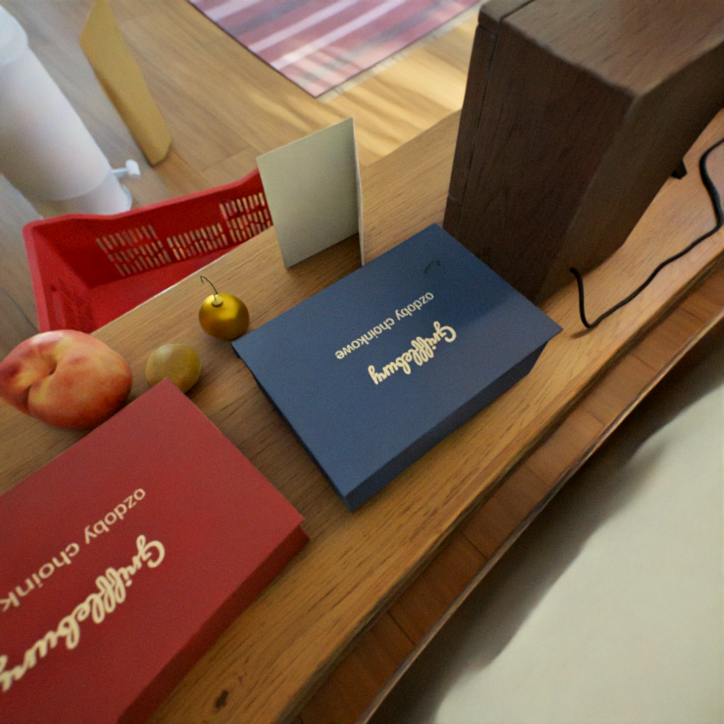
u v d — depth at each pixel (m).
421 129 1.523
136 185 1.398
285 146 0.437
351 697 0.777
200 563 0.318
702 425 0.339
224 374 0.484
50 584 0.316
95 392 0.407
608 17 0.359
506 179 0.442
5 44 1.011
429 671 0.515
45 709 0.289
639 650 0.165
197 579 0.314
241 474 0.348
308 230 0.532
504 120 0.409
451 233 0.559
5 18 1.040
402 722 0.443
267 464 0.435
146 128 1.369
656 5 0.360
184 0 1.889
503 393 0.470
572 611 0.248
